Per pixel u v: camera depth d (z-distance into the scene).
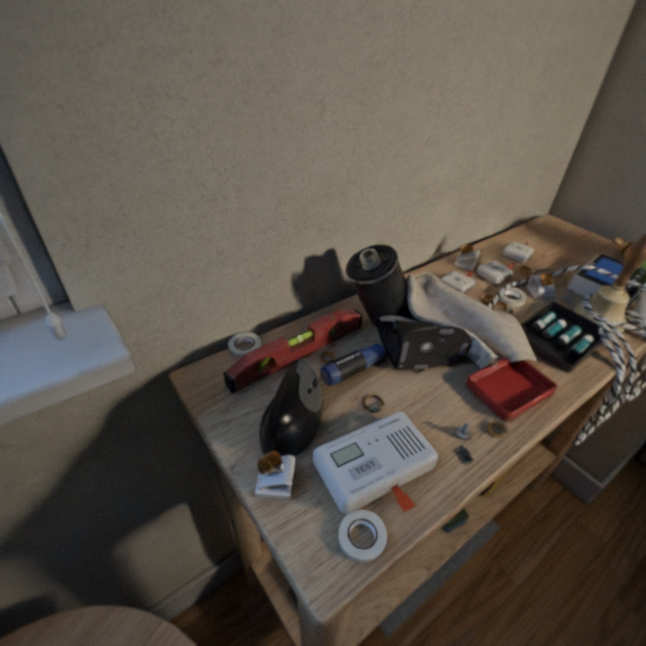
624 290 0.726
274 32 0.436
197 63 0.409
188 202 0.481
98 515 0.679
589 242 0.925
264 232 0.569
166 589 0.950
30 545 0.625
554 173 0.975
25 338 0.436
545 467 1.168
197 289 0.554
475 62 0.631
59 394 0.403
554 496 1.311
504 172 0.845
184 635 0.596
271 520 0.432
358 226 0.674
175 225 0.487
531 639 1.023
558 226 0.978
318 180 0.575
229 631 1.009
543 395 0.555
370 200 0.658
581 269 0.775
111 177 0.419
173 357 0.592
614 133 0.895
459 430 0.520
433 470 0.483
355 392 0.567
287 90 0.479
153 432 0.650
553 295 0.750
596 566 1.158
